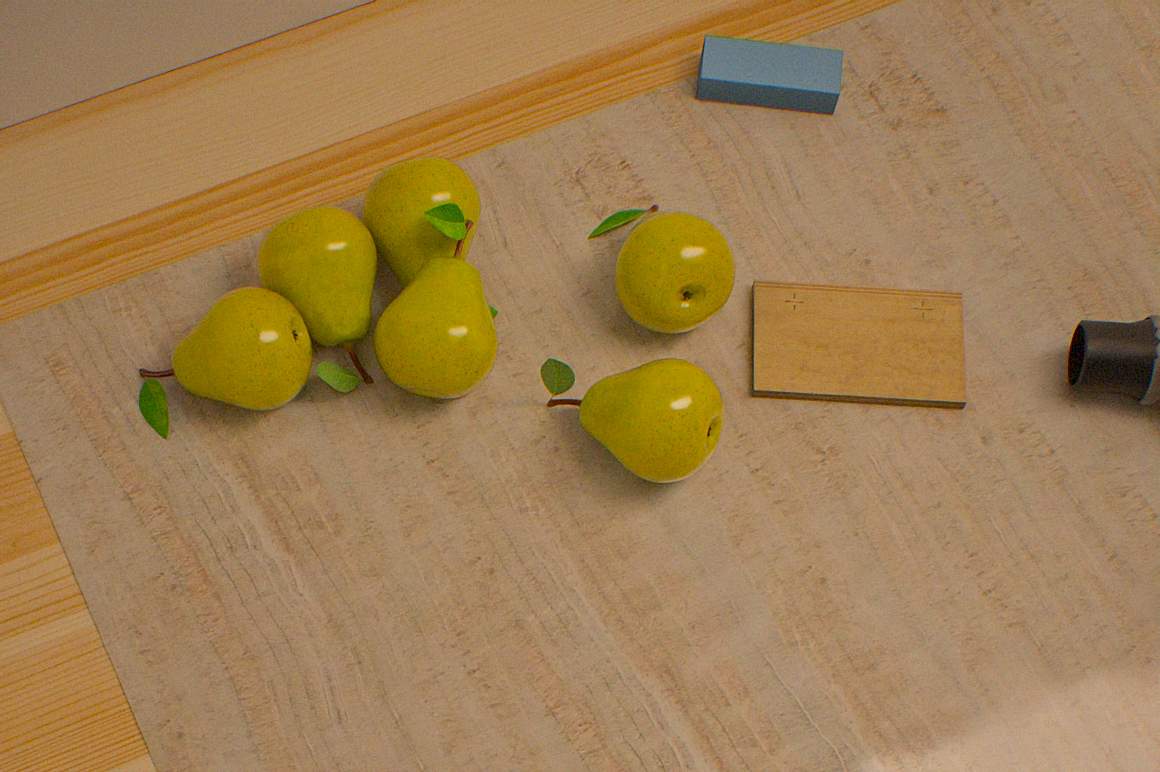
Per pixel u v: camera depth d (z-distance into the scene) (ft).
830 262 4.241
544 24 4.459
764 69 4.326
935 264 4.241
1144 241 4.264
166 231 4.263
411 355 3.927
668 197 4.296
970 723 3.876
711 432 3.944
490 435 4.091
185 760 3.840
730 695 3.893
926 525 4.025
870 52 4.433
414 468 4.064
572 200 4.292
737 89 4.335
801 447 4.085
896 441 4.091
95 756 3.845
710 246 3.987
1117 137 4.357
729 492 4.048
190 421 4.099
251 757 3.843
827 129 4.360
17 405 4.110
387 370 3.994
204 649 3.921
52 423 4.095
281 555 3.994
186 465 4.063
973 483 4.059
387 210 4.038
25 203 4.286
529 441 4.087
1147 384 4.012
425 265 4.006
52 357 4.150
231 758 3.842
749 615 3.953
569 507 4.035
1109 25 4.462
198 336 3.962
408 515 4.026
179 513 4.025
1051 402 4.125
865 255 4.248
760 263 4.239
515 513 4.029
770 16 4.470
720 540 4.010
